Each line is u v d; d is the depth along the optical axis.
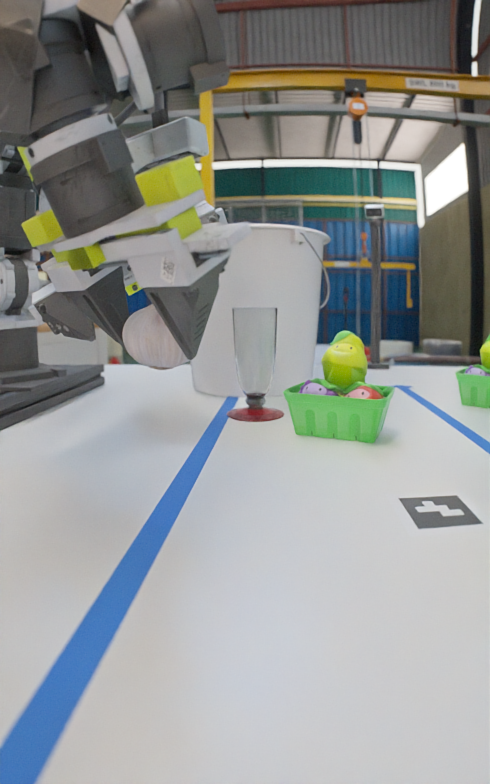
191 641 0.165
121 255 0.237
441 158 8.619
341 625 0.172
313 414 0.452
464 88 3.051
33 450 0.418
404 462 0.374
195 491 0.326
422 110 4.188
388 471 0.354
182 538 0.255
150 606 0.189
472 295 7.058
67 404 0.638
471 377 0.566
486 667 0.135
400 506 0.287
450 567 0.207
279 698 0.133
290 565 0.224
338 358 0.455
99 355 2.017
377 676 0.139
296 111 4.421
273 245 0.618
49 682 0.136
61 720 0.120
